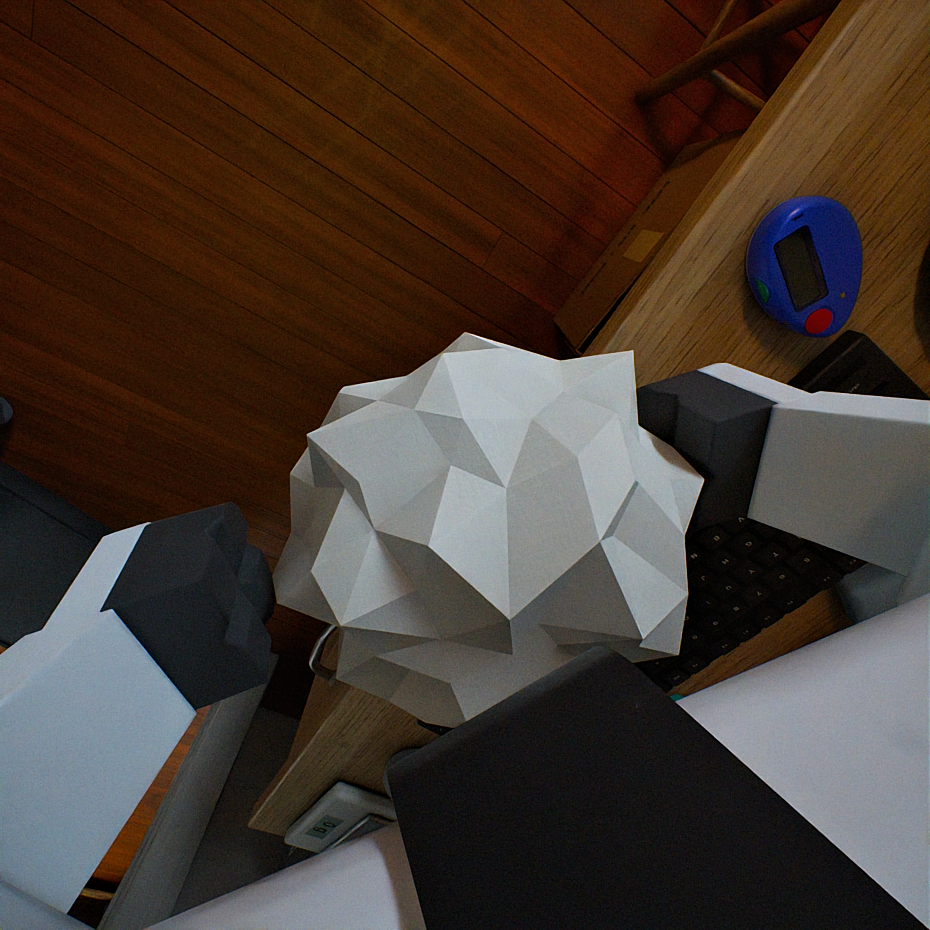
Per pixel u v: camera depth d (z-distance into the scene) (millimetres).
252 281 946
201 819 1119
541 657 51
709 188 224
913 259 224
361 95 791
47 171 854
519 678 52
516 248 907
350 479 50
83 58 772
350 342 1006
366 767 466
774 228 205
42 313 985
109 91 794
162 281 949
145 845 1050
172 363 1037
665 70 768
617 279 749
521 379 53
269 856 1147
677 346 247
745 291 232
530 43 754
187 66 775
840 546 58
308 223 891
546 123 807
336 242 907
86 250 921
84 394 1078
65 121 816
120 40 760
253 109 803
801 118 197
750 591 305
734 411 57
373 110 801
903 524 52
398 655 52
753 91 780
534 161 835
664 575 51
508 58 764
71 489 1214
